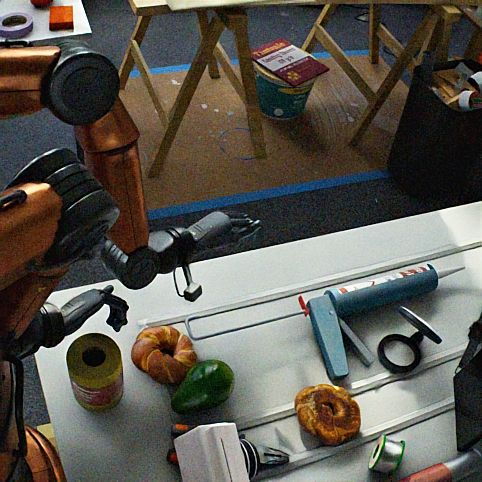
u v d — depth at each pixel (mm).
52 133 2454
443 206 2510
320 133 2686
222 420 986
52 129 2470
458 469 934
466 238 1334
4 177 2264
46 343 840
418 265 1262
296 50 2660
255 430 983
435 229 1337
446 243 1315
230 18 1859
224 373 966
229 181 2414
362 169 2575
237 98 2761
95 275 2045
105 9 3133
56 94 692
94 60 697
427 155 2324
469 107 2147
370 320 1156
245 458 856
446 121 2168
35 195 549
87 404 942
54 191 563
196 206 2305
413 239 1307
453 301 1214
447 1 2184
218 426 826
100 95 722
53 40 1640
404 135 2407
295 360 1079
